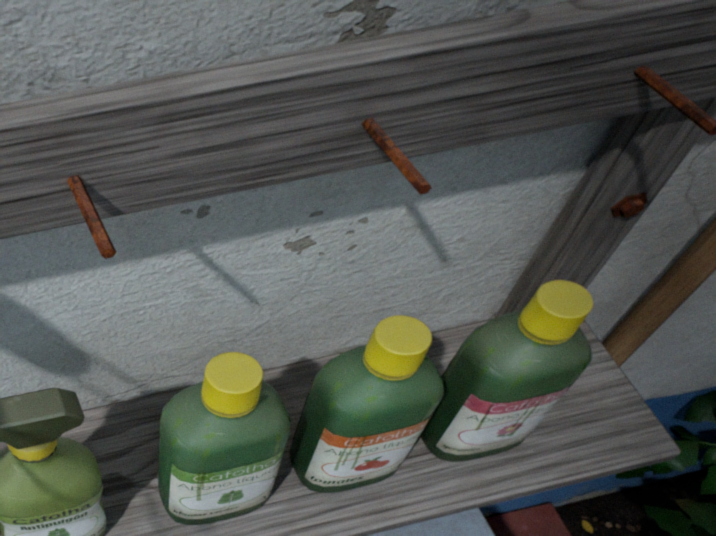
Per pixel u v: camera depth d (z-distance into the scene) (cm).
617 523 175.9
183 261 74.6
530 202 79.9
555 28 53.4
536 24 53.0
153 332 83.2
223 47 55.9
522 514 171.0
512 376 73.5
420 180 52.3
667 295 93.9
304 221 74.0
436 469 87.9
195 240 72.5
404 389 71.0
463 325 96.9
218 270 77.0
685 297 93.6
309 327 89.8
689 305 108.5
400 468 88.0
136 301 78.1
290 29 56.0
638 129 69.7
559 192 79.7
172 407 72.0
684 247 94.9
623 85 59.6
